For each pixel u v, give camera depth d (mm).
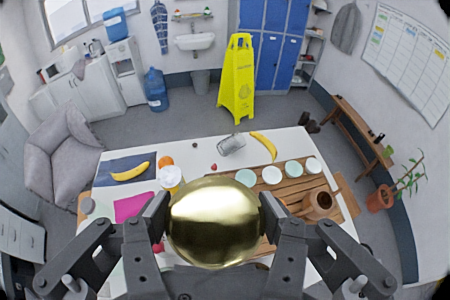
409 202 697
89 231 51
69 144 940
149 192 483
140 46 1630
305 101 2127
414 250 425
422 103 524
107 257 55
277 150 621
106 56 1348
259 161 588
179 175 437
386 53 774
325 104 1992
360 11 823
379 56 878
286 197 449
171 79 2146
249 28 1353
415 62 466
